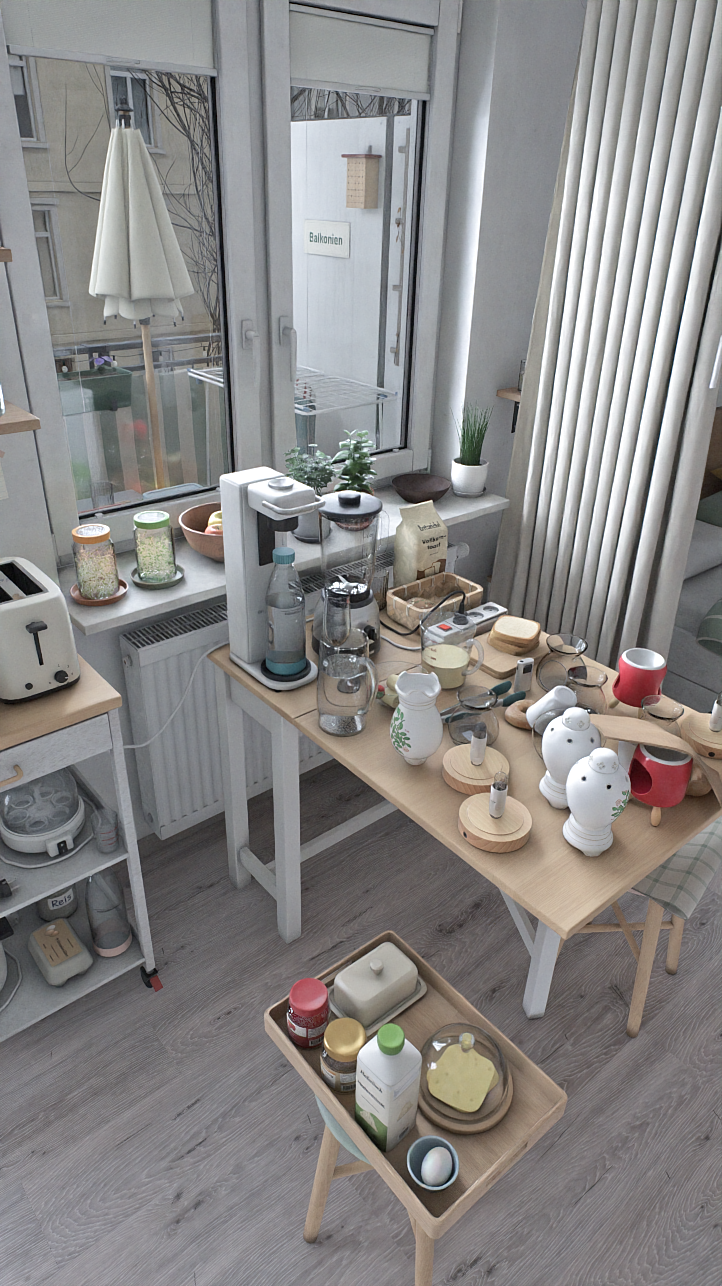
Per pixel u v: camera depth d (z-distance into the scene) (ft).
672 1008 6.434
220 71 5.729
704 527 10.450
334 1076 4.133
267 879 6.873
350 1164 4.713
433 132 7.025
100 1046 6.030
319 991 4.372
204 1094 5.733
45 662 4.939
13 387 5.351
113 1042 6.060
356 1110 4.010
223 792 6.939
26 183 5.220
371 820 7.677
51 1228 4.980
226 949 6.818
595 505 7.451
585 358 7.117
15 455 5.532
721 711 5.223
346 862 7.727
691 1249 4.969
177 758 7.013
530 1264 4.878
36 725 4.793
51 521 6.219
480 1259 4.894
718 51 5.562
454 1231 5.022
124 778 5.402
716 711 5.244
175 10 5.409
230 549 5.645
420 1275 4.446
